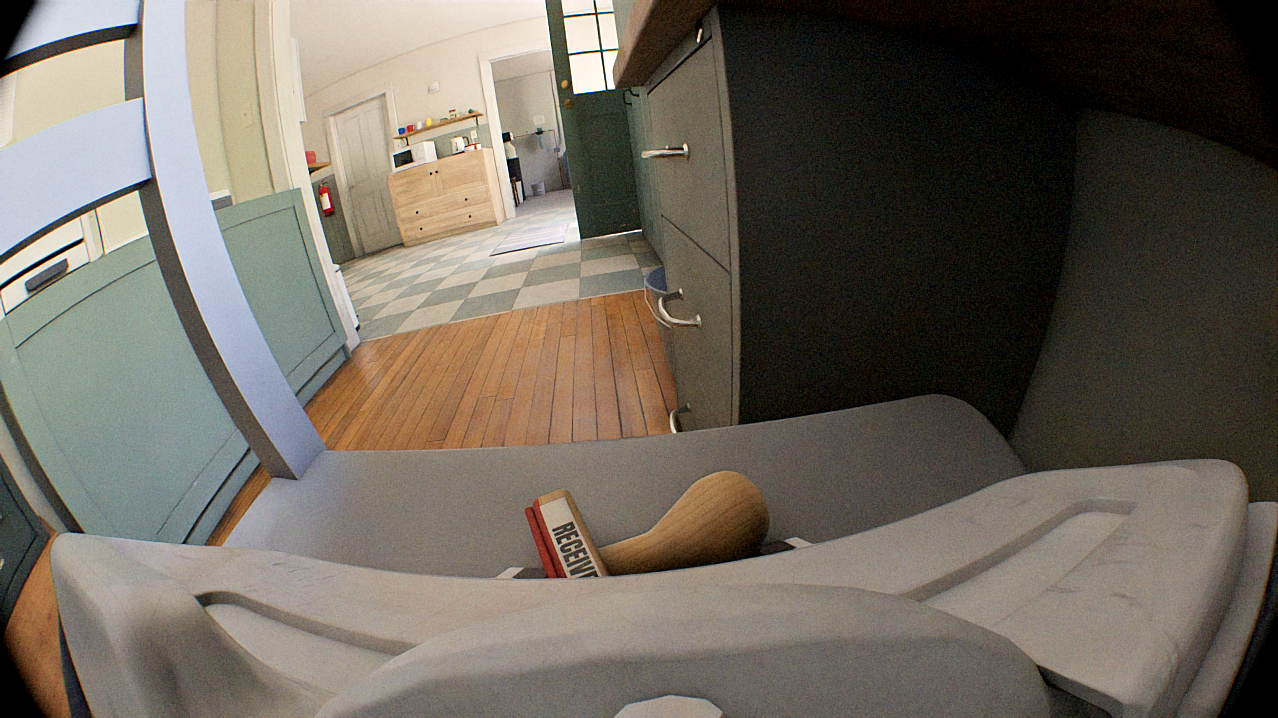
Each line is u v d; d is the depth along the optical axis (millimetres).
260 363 169
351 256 4530
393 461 195
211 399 707
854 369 409
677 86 402
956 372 438
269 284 1007
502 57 3711
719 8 234
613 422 943
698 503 120
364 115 3772
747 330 370
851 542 62
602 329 1407
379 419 1057
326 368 1354
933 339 405
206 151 886
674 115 448
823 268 348
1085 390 374
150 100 70
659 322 1023
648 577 64
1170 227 166
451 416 1037
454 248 3418
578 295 1752
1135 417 265
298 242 1171
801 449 172
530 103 6628
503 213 4536
